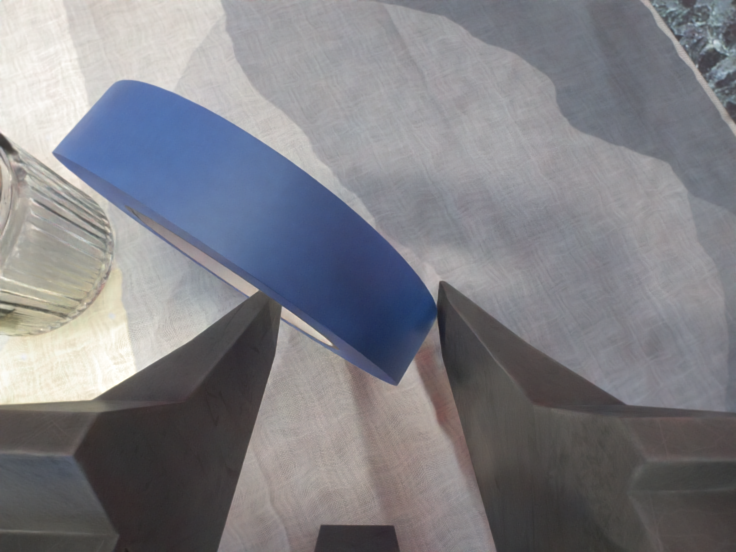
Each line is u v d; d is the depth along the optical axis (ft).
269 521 0.601
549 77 0.791
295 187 0.287
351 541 0.171
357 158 0.735
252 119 0.743
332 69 0.773
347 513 0.609
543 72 0.793
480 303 0.688
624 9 0.838
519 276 0.700
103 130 0.305
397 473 0.624
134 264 0.676
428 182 0.731
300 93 0.759
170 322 0.657
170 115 0.293
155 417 0.210
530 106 0.775
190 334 0.654
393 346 0.353
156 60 0.761
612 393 0.665
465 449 0.636
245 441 0.336
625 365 0.676
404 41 0.794
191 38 0.775
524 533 0.255
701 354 0.685
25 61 0.749
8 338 0.641
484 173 0.740
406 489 0.620
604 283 0.705
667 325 0.694
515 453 0.260
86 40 0.763
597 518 0.182
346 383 0.650
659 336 0.689
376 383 0.652
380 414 0.642
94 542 0.181
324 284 0.295
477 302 0.688
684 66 0.813
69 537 0.182
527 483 0.247
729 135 0.783
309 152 0.733
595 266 0.711
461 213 0.721
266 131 0.739
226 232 0.274
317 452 0.626
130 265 0.675
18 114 0.725
